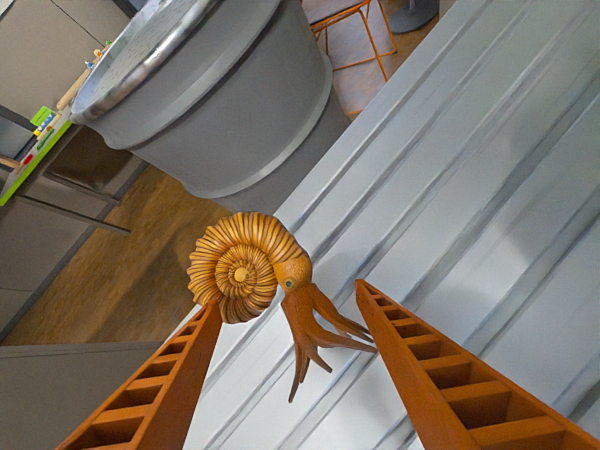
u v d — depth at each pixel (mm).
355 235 189
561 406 113
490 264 140
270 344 185
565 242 137
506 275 134
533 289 135
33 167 1391
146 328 1395
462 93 195
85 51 1747
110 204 2355
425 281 162
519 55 184
